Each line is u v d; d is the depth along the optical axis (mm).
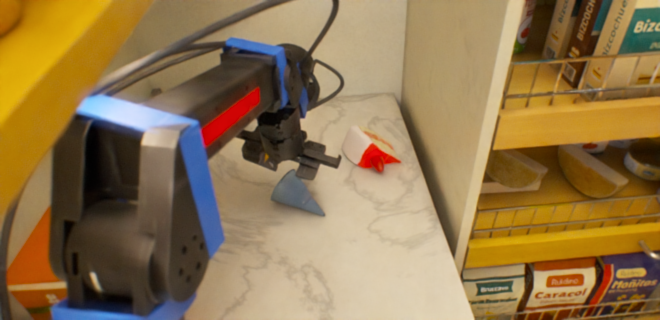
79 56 187
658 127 598
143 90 965
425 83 842
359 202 786
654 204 834
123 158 283
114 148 282
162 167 257
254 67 422
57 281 439
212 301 639
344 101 1054
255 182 838
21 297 457
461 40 623
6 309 326
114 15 223
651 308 986
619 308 975
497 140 587
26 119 149
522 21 727
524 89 675
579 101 643
